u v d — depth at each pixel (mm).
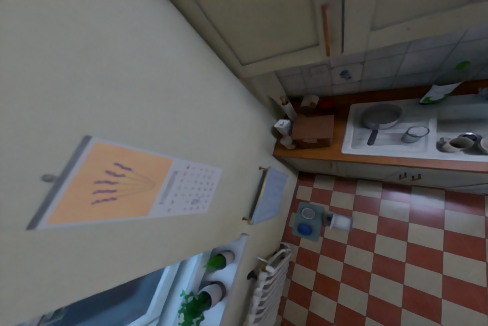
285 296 1493
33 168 270
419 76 773
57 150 289
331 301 1336
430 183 1147
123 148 364
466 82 748
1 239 255
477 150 761
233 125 694
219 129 626
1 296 263
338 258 1417
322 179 1719
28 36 247
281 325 1428
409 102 824
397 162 757
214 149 620
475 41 580
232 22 437
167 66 426
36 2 248
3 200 251
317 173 1766
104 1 309
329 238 1500
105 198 350
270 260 1202
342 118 957
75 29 284
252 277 1134
